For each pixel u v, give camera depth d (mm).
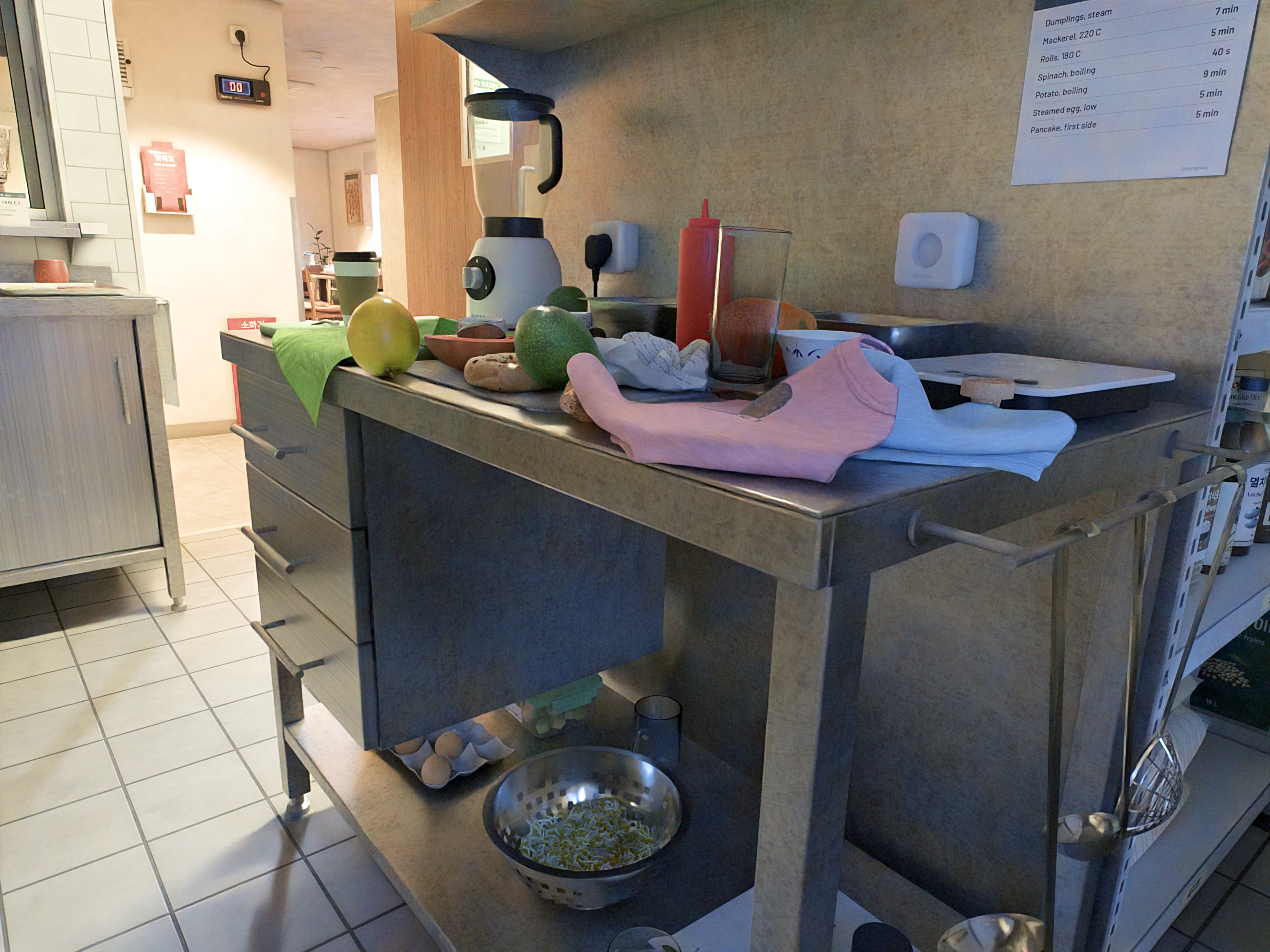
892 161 1019
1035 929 580
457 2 1258
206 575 2601
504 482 1123
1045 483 598
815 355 753
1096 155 842
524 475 657
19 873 1356
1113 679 842
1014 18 886
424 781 1272
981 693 1032
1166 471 778
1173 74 782
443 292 3088
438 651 1115
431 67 2914
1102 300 860
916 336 866
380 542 1027
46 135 2452
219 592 2476
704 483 502
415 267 3233
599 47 1401
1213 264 782
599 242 1376
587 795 1202
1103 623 842
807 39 1086
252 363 1180
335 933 1253
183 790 1573
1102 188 845
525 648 1207
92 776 1608
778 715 516
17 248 2414
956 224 926
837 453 483
